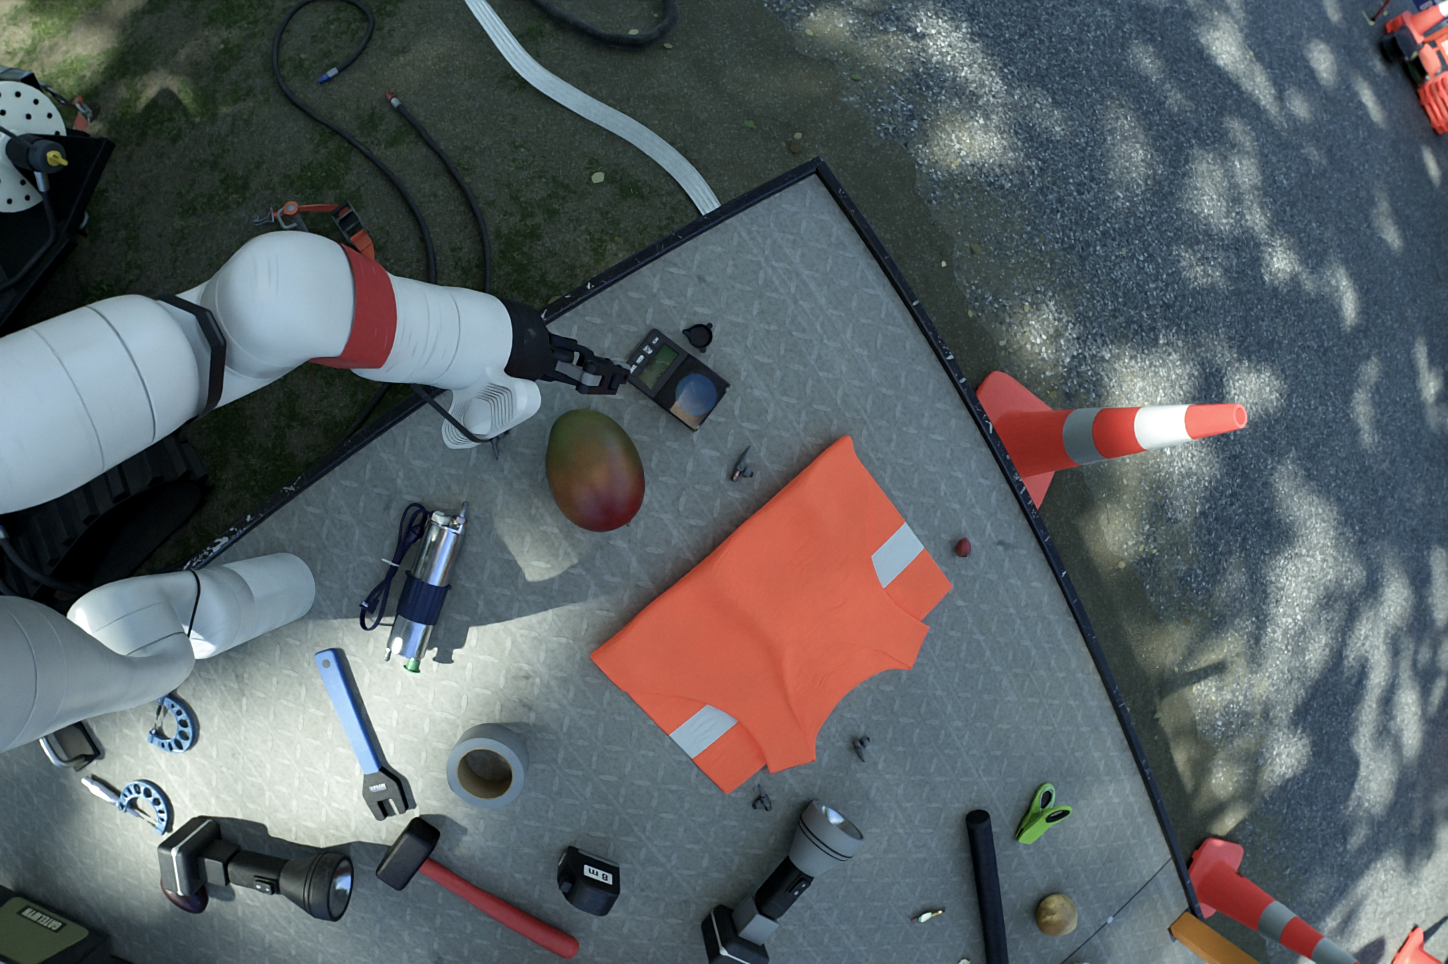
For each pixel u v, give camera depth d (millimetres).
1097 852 815
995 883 747
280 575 612
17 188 893
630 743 727
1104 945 816
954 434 798
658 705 729
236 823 650
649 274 752
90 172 1038
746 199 760
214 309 243
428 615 654
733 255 767
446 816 692
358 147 1624
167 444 1303
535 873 703
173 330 205
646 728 730
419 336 340
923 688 779
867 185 1844
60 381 160
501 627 713
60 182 971
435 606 660
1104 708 821
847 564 760
